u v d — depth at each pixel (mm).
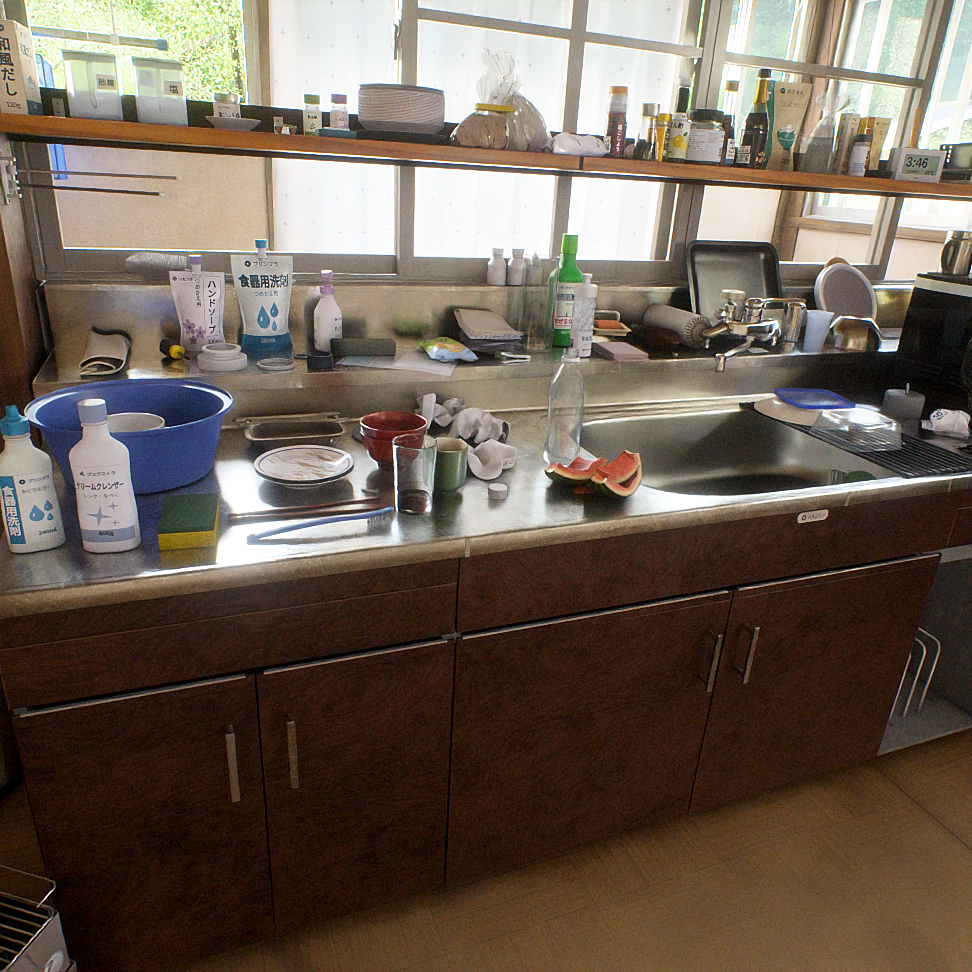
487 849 1440
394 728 1242
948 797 1836
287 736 1128
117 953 1207
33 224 1554
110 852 1130
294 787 1167
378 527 1136
